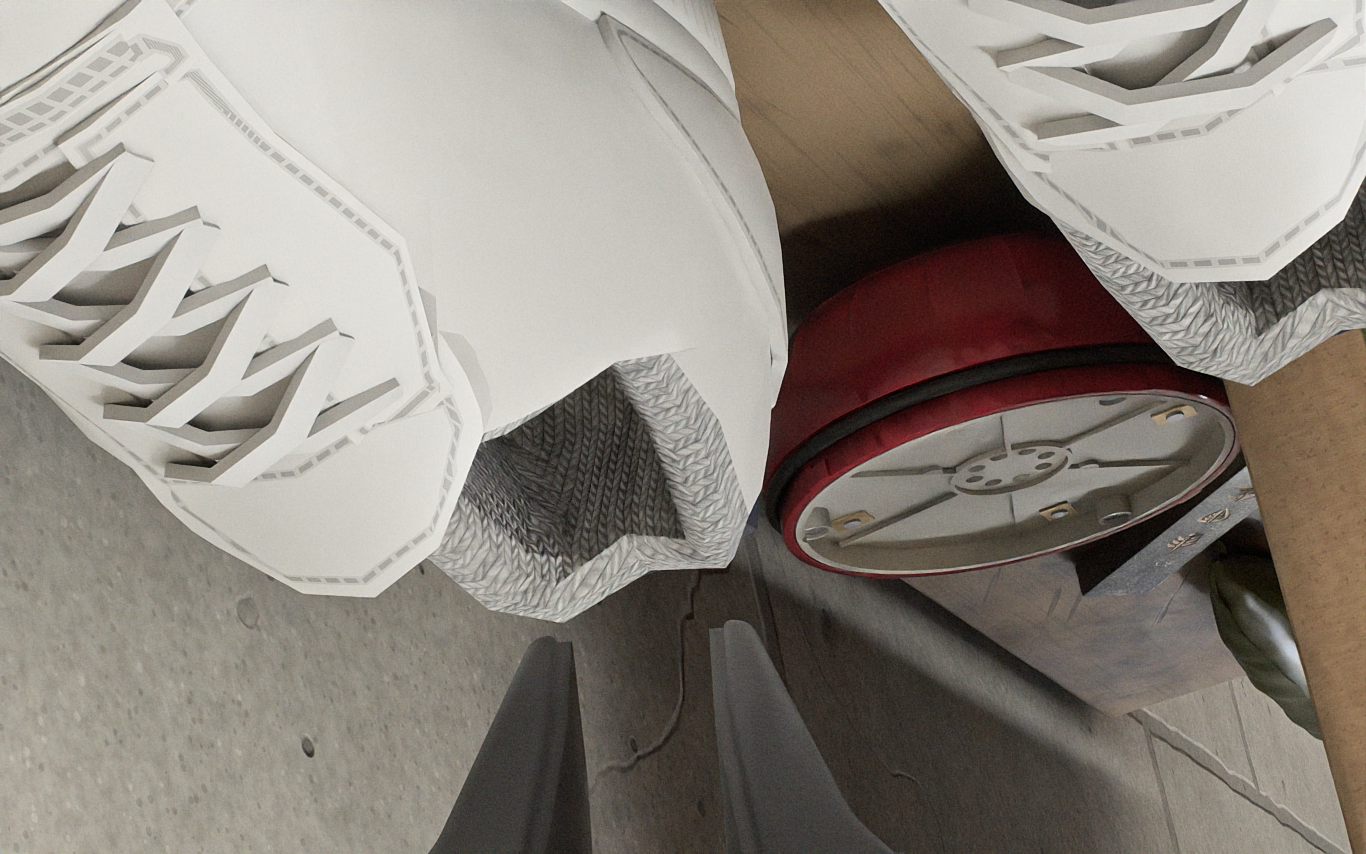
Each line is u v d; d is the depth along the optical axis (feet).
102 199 1.022
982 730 2.767
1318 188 1.048
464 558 1.445
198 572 1.449
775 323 1.465
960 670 2.763
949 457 1.865
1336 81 1.028
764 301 1.451
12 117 0.994
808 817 0.504
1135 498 2.017
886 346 1.776
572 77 1.304
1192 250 1.067
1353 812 1.505
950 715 2.678
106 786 1.302
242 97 1.025
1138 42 1.002
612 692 1.917
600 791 1.842
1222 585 2.620
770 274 1.447
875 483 1.886
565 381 1.249
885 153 1.786
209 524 1.219
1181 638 2.961
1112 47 0.987
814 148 1.762
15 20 0.963
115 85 0.996
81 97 0.993
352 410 1.149
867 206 1.853
